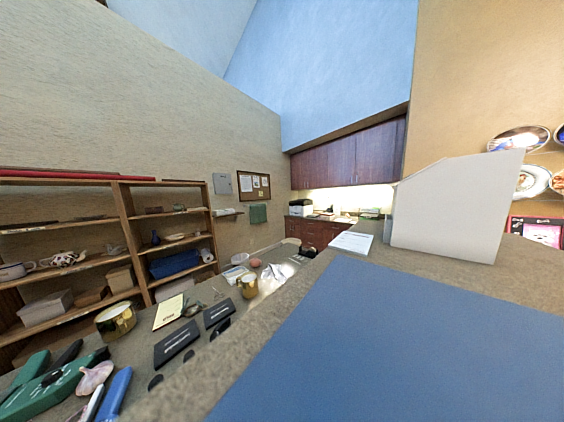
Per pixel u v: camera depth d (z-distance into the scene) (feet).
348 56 4.766
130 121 3.475
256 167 6.897
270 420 0.254
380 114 4.521
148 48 3.572
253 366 0.343
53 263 2.388
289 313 0.512
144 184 3.319
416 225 0.946
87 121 2.963
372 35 4.158
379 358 0.344
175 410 0.275
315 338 0.407
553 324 0.387
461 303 0.490
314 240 7.379
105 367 0.933
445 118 2.769
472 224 0.759
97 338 1.242
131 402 0.823
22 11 2.289
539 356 0.317
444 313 0.456
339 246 1.083
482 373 0.297
